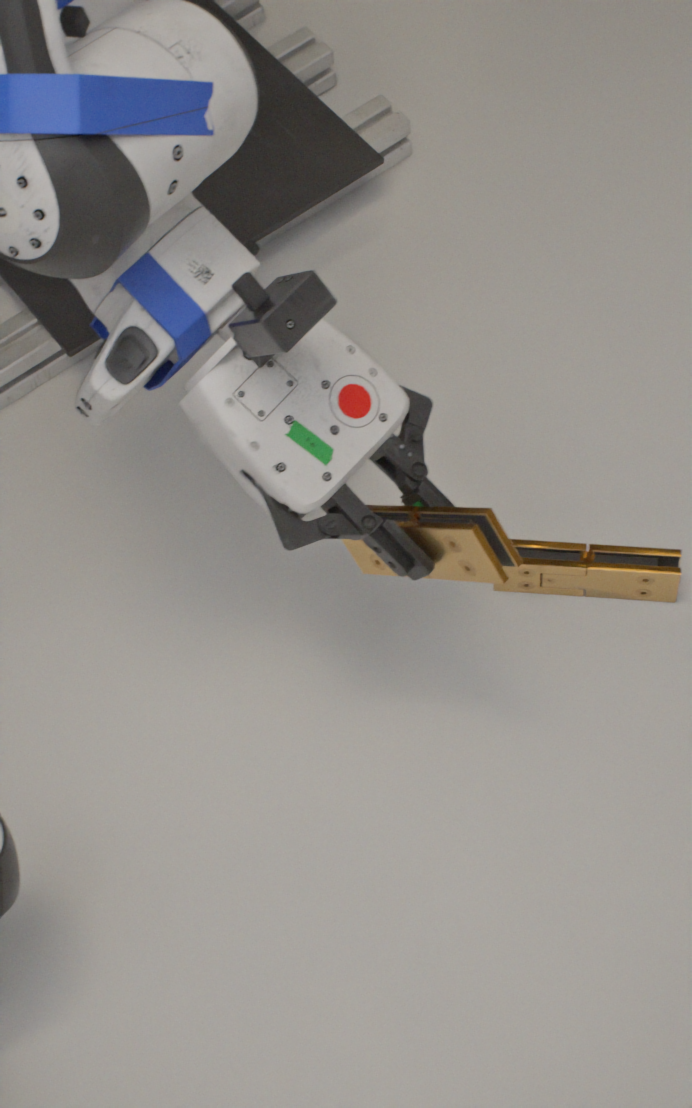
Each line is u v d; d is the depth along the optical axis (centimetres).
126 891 109.3
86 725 115.4
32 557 122.4
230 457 96.6
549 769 111.5
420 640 116.9
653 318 129.1
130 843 111.0
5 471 126.3
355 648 116.9
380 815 110.7
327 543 121.2
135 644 118.3
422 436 99.7
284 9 148.7
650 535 119.7
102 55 83.9
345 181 132.0
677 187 135.4
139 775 113.3
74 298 128.1
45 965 107.3
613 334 128.6
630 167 136.8
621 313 129.5
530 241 133.7
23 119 78.6
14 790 113.4
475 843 109.3
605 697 113.7
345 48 145.7
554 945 105.6
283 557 120.9
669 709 113.0
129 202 82.1
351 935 106.8
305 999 105.0
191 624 118.8
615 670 114.7
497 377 127.4
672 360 127.0
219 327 99.3
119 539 122.7
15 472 126.2
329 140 134.3
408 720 113.9
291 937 107.1
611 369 127.0
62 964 107.2
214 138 87.6
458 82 142.8
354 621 118.0
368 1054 103.0
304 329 88.3
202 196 132.3
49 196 80.3
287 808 111.4
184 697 116.0
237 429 95.0
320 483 96.0
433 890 107.9
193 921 108.0
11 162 80.1
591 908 106.6
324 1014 104.5
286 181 132.5
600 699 113.7
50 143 79.3
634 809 109.6
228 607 119.2
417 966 105.5
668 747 111.6
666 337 128.1
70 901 109.3
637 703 113.3
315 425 96.1
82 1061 104.1
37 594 120.9
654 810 109.5
